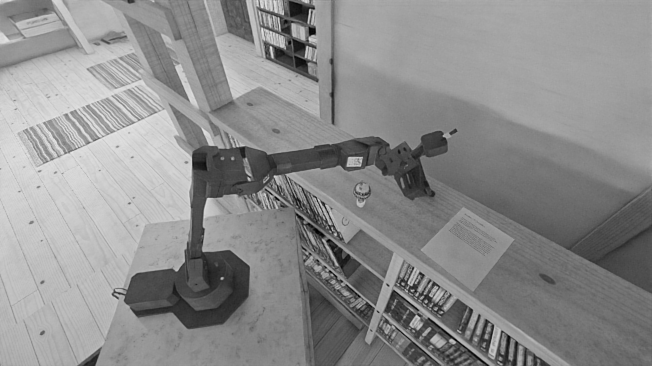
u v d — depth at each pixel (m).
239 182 0.480
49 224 1.805
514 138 1.071
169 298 0.710
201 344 0.680
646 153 0.844
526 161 1.090
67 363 1.299
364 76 1.389
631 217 0.948
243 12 3.312
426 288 0.724
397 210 0.710
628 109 0.815
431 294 0.722
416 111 1.299
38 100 2.768
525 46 0.892
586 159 0.953
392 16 1.125
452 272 0.601
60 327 1.401
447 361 0.890
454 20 0.985
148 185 2.002
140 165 2.137
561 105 0.915
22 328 1.404
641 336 0.516
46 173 2.107
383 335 1.172
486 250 0.632
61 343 1.354
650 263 1.004
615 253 1.063
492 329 0.635
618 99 0.818
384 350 1.347
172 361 0.659
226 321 0.713
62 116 2.571
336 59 1.451
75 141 2.334
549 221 1.165
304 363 0.649
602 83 0.821
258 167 0.506
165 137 2.350
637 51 0.743
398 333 1.039
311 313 1.465
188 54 0.865
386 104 1.394
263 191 1.175
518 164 1.117
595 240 1.068
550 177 1.063
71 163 2.171
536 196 1.142
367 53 1.302
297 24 2.622
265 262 0.814
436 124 1.266
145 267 0.815
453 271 0.602
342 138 0.899
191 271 0.619
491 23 0.918
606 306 0.550
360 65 1.368
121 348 0.681
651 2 0.685
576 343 0.510
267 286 0.768
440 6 0.990
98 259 1.635
